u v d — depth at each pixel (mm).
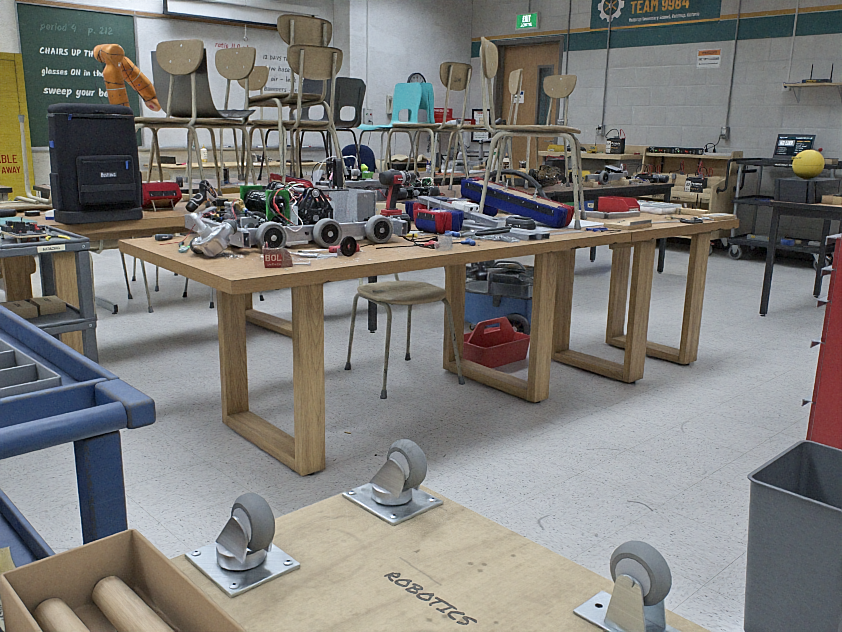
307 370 2467
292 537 734
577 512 2363
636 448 2846
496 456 2752
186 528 2223
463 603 638
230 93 7896
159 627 589
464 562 698
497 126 3311
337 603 635
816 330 4605
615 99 8338
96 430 709
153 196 3518
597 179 5635
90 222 3104
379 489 794
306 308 2417
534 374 3232
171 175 7087
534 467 2669
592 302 5226
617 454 2790
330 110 3963
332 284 5636
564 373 3700
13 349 902
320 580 666
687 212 3909
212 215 2793
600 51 8383
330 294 5305
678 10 7667
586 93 8592
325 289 5462
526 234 2893
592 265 6642
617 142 7977
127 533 675
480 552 715
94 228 3140
